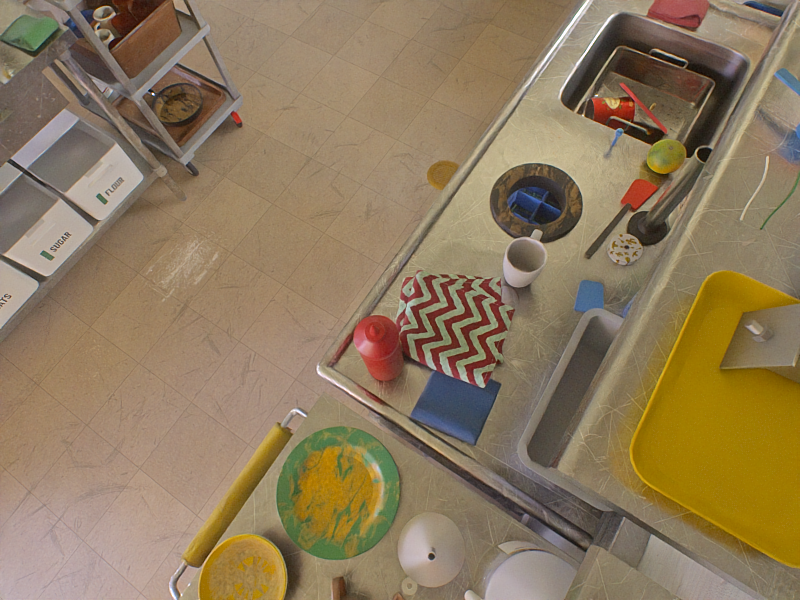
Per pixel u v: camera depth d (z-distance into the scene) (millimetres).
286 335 1965
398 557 838
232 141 2352
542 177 1118
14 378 1971
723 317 483
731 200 535
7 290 1721
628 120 1273
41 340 2026
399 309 1011
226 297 2045
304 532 836
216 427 1845
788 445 436
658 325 489
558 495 876
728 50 1244
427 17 2579
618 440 451
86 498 1779
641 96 1380
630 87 1394
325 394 952
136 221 2216
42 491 1798
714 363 467
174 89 2215
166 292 2072
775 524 414
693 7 1249
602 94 1391
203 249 2139
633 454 419
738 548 413
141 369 1951
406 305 1011
